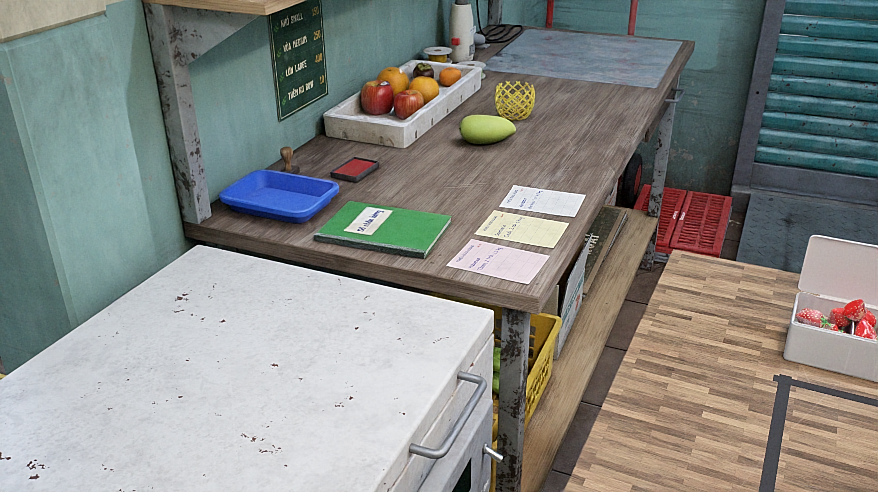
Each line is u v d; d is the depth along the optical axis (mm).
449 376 1116
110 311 1261
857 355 1264
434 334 1201
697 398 1237
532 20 3360
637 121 2003
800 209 3269
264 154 1755
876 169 3243
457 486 1136
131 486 940
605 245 2681
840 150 3264
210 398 1076
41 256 1232
